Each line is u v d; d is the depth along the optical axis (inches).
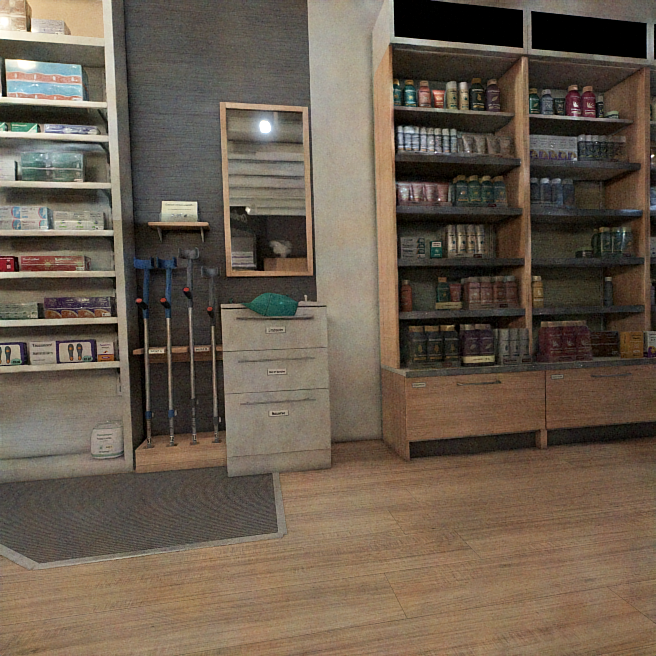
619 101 100.29
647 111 94.21
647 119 94.27
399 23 83.00
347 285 96.06
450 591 43.05
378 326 97.61
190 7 88.51
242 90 90.82
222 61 89.94
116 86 79.61
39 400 85.05
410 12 83.31
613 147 96.06
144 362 88.29
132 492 70.77
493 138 91.59
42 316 80.98
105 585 45.82
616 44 91.42
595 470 74.60
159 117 88.11
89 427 86.82
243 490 70.17
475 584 44.04
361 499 65.62
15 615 41.46
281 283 93.48
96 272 79.58
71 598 43.80
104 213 81.45
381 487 70.03
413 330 83.57
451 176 98.08
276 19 91.61
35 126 77.97
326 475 76.19
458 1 85.01
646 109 94.15
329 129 94.30
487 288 90.49
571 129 99.23
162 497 68.34
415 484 70.84
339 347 96.17
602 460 79.49
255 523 58.55
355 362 96.92
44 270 79.16
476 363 85.22
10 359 78.45
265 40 91.34
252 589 44.36
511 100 92.72
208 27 89.25
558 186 93.51
